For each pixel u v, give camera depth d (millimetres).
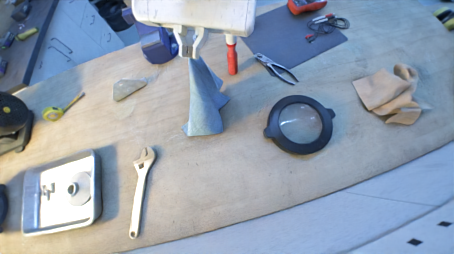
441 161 268
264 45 505
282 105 394
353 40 485
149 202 375
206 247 270
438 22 486
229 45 366
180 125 438
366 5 539
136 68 530
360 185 335
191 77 261
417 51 449
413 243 97
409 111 332
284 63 473
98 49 1243
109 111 480
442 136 353
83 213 374
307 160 373
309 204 333
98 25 1311
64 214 377
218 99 451
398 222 159
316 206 307
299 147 355
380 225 168
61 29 897
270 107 430
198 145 413
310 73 456
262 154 389
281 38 509
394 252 98
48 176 420
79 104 504
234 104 444
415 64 434
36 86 567
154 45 444
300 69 464
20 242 360
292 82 441
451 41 452
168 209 365
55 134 473
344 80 437
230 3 184
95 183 378
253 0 178
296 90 441
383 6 531
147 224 357
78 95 509
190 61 239
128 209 373
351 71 445
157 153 416
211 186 375
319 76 449
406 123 369
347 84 432
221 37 539
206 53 520
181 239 349
